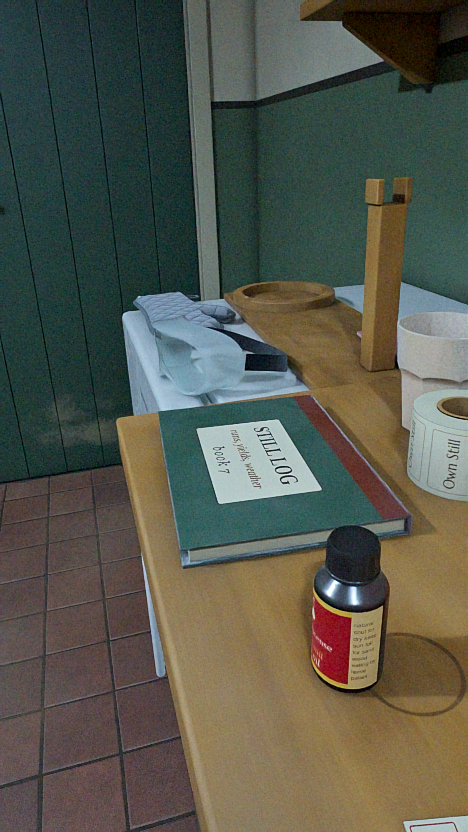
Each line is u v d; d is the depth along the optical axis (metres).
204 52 1.792
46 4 1.652
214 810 0.216
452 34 0.949
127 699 1.288
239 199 2.003
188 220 1.987
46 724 1.239
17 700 1.298
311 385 0.658
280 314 0.934
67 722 1.241
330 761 0.231
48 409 2.110
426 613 0.303
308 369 0.694
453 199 1.005
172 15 1.744
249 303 0.967
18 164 1.786
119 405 2.178
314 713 0.251
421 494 0.406
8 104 1.719
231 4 1.773
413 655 0.278
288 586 0.326
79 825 1.049
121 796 1.094
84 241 1.923
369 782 0.223
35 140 1.773
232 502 0.380
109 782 1.119
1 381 2.026
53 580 1.664
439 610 0.304
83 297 1.991
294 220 1.720
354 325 0.859
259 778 0.226
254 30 1.817
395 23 0.955
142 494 0.421
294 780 0.225
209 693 0.263
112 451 2.243
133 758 1.161
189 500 0.384
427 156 1.058
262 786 0.223
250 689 0.264
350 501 0.376
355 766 0.229
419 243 1.121
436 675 0.267
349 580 0.239
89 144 1.817
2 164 1.774
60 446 2.178
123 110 1.806
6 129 1.743
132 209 1.925
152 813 1.063
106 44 1.727
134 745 1.187
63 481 2.178
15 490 2.132
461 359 0.439
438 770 0.226
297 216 1.694
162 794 1.094
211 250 2.034
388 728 0.244
